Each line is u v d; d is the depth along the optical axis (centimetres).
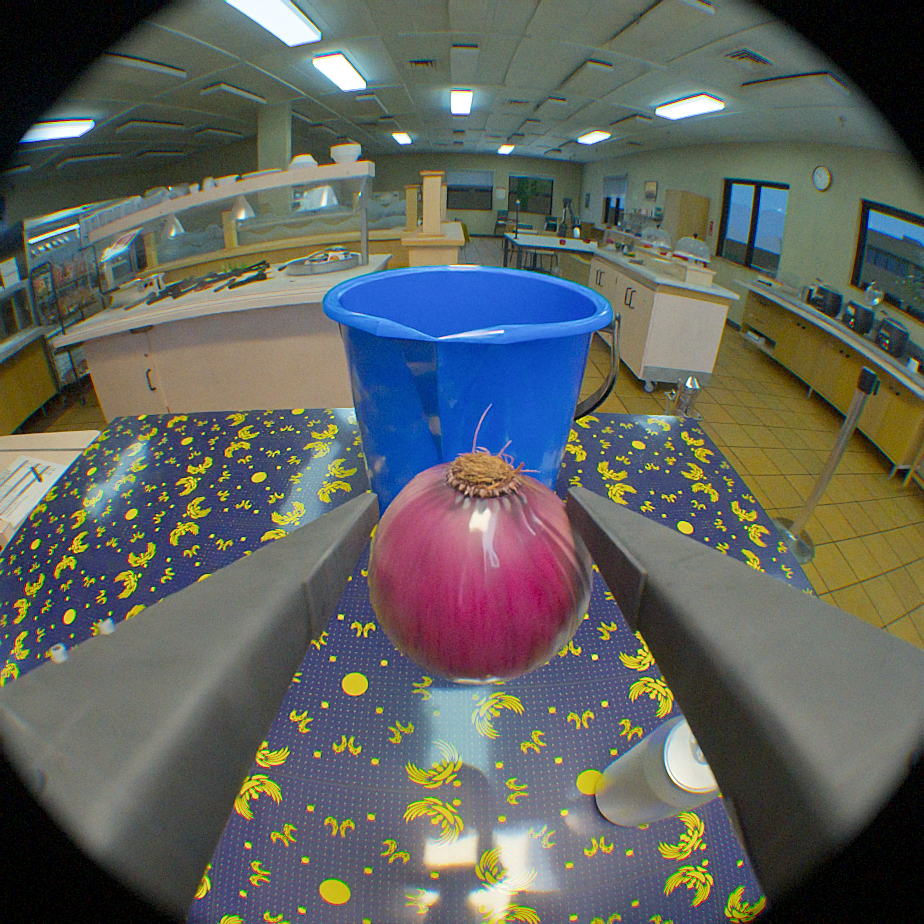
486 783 25.4
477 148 964.1
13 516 45.9
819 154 238.8
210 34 133.7
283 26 150.7
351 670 33.5
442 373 28.3
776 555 44.1
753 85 176.9
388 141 826.5
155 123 275.2
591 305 37.6
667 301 242.2
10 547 36.7
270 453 60.5
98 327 163.5
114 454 59.1
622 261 278.6
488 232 1244.8
